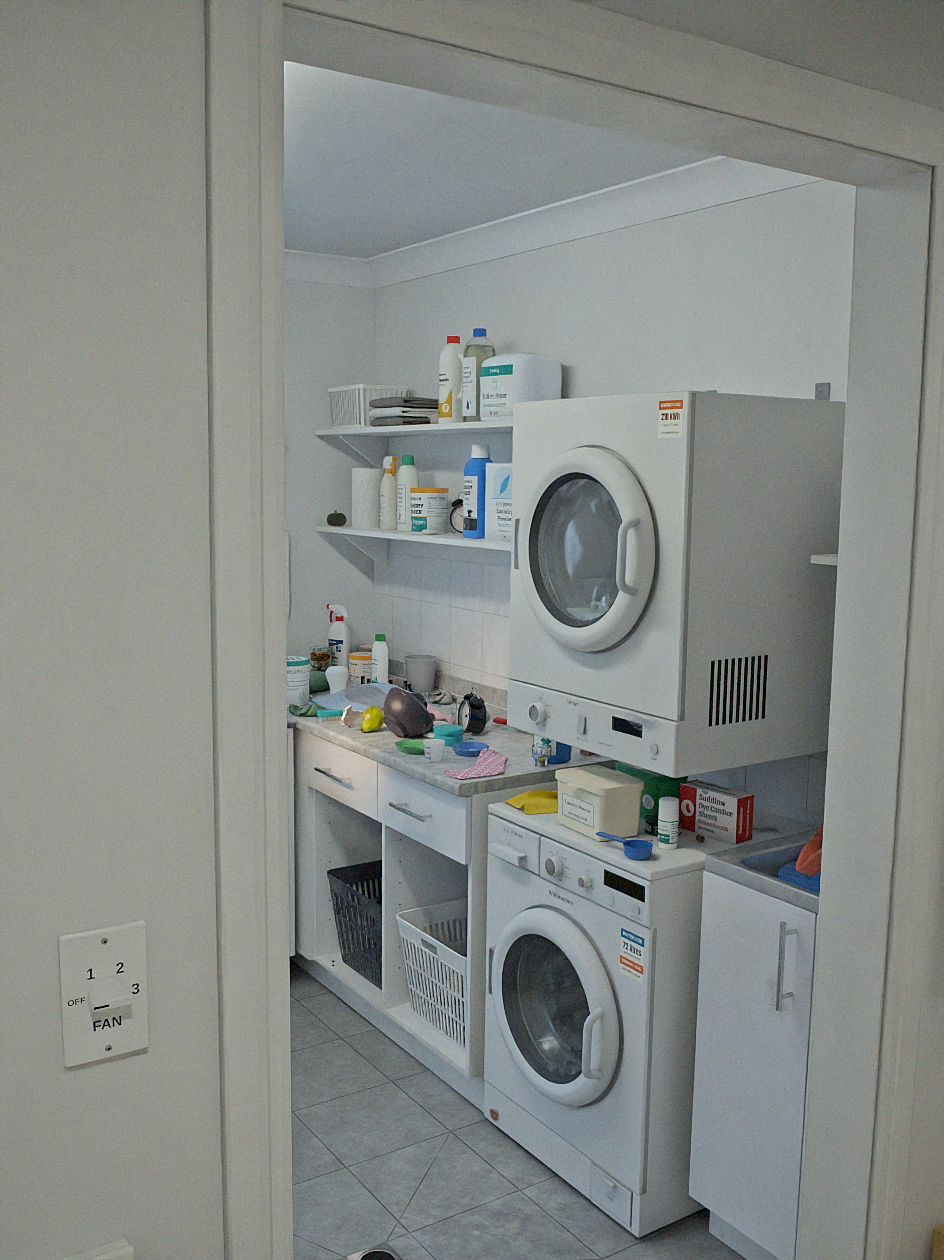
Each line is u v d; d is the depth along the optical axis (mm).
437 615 4224
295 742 3790
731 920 2412
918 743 1583
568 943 2644
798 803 2891
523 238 3642
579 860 2658
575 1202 2728
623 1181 2601
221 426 995
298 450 4364
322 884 3783
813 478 2596
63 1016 988
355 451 4493
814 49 1349
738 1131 2429
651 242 3202
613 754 2623
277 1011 1094
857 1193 1677
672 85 1225
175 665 1016
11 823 954
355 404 4395
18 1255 997
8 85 888
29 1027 981
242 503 1013
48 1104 997
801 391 2809
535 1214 2681
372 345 4480
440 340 4104
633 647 2552
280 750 1067
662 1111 2567
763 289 2886
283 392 1032
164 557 999
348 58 1112
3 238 900
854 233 1590
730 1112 2446
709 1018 2482
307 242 4026
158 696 1010
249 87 974
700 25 1252
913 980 1634
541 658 2829
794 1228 2314
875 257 1559
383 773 3310
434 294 4117
